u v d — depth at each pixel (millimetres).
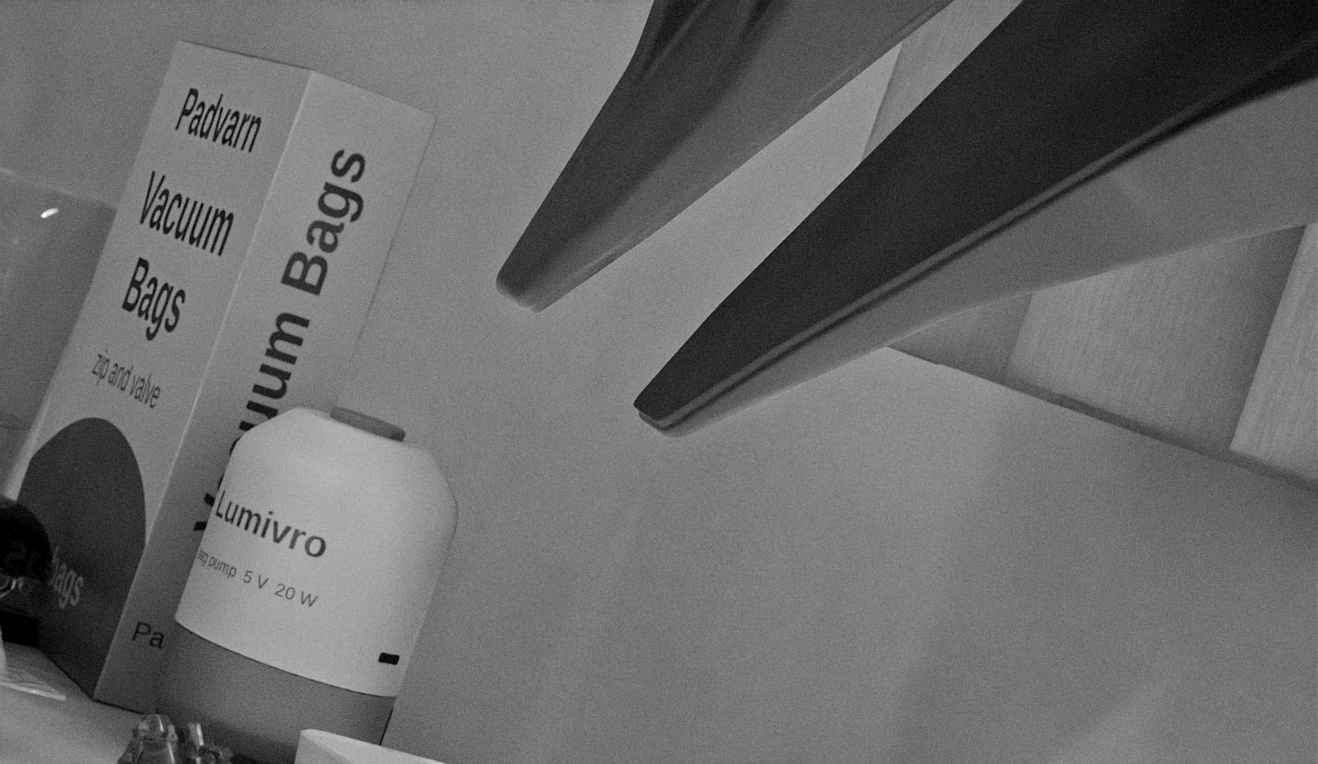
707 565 1291
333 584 982
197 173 1131
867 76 1293
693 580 1294
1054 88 344
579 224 345
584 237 343
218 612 988
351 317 1080
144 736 929
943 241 334
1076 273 330
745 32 338
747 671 1259
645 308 1357
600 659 1323
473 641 1385
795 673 1240
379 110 1073
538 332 1404
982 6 1014
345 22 1572
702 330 367
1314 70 303
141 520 1076
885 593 1216
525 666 1356
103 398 1145
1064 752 1133
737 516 1285
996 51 365
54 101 1761
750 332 355
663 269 1354
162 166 1167
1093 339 917
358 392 1489
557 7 1452
